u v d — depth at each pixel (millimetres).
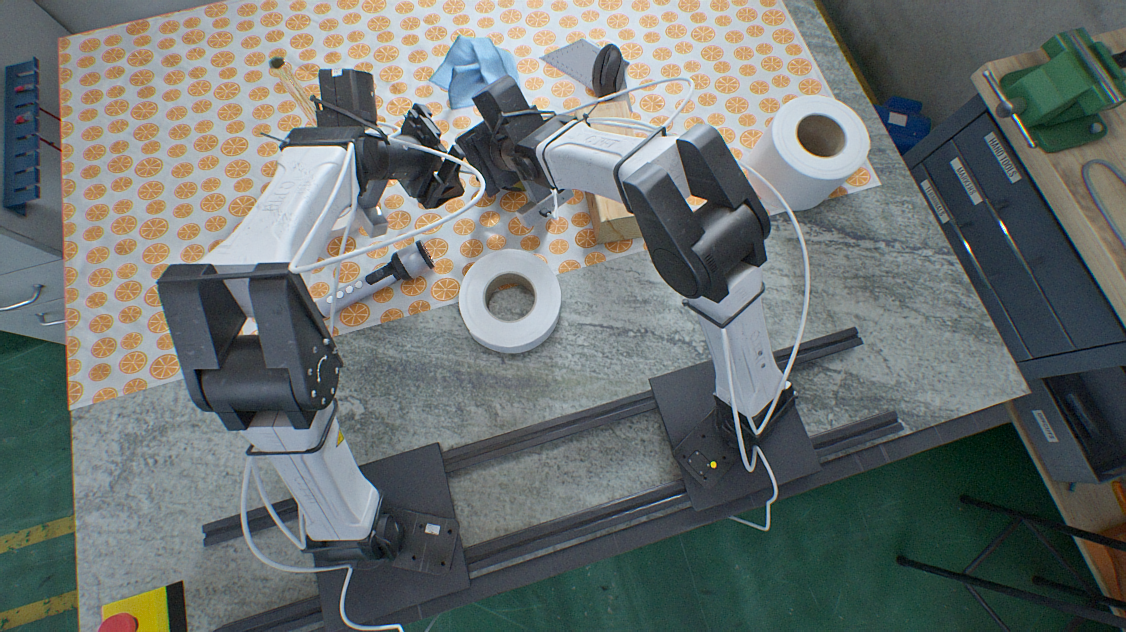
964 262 1118
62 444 1574
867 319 798
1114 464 1356
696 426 710
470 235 830
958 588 1488
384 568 658
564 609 1462
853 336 764
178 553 692
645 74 923
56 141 1247
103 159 862
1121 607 1228
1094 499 1370
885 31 1883
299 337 359
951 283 817
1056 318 961
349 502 496
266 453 418
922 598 1480
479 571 691
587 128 532
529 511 713
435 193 670
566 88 913
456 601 683
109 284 799
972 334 793
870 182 866
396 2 964
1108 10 1245
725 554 1508
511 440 716
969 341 790
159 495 713
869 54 1982
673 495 697
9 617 1438
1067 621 1466
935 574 1387
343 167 438
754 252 441
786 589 1483
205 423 742
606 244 828
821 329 792
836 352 753
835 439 721
